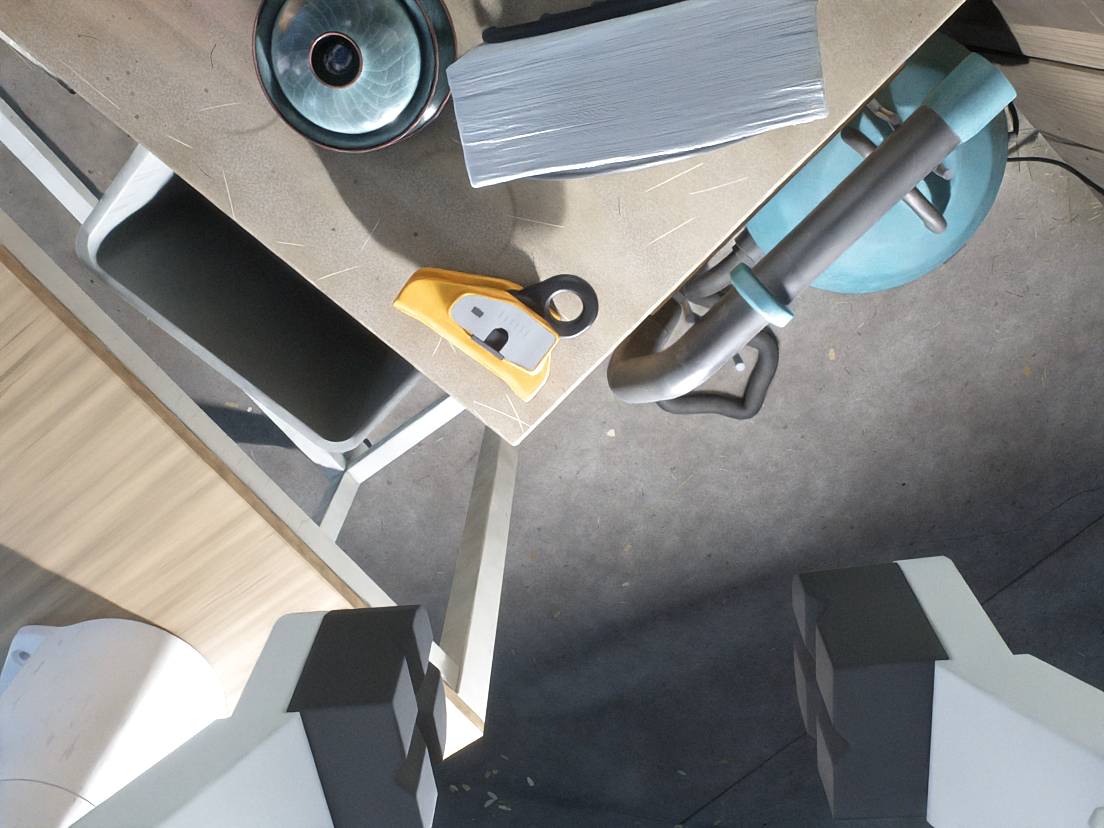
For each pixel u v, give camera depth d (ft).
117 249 2.366
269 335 2.595
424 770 0.301
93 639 2.267
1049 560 5.671
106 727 2.082
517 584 5.858
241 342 2.476
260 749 0.261
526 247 2.032
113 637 2.271
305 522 2.334
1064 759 0.227
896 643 0.267
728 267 4.179
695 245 2.019
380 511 5.670
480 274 2.060
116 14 1.865
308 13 1.636
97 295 5.160
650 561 5.759
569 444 5.446
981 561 5.688
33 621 2.327
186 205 2.739
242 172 1.985
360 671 0.286
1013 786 0.245
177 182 2.559
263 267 2.830
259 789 0.263
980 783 0.256
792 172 2.059
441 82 1.854
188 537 2.212
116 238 2.374
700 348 2.145
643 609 5.907
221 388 5.367
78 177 4.897
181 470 2.138
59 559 2.249
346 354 2.823
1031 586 5.751
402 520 5.692
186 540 2.215
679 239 2.015
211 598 2.282
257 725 0.269
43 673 2.191
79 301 2.099
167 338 5.251
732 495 5.552
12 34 1.886
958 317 5.063
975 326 5.081
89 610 2.308
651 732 6.317
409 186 1.986
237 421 5.451
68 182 4.460
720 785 6.494
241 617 2.303
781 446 5.411
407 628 0.303
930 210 3.357
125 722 2.117
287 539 2.222
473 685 2.536
